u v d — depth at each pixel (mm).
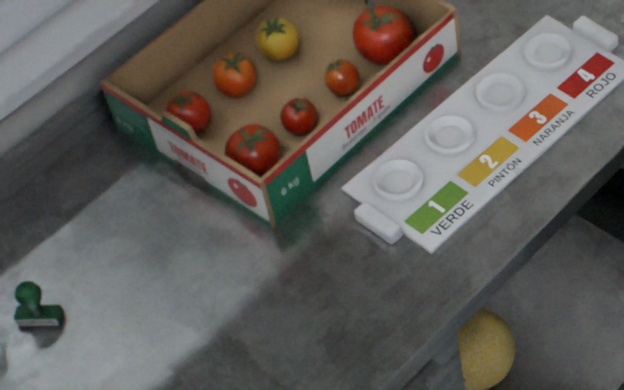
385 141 2221
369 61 2286
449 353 2107
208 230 2128
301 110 2194
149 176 2184
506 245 2112
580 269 2962
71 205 2154
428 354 2043
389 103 2220
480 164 2185
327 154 2152
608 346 2859
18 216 2142
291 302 2057
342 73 2230
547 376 2821
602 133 2229
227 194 2144
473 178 2170
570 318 2896
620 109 2256
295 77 2288
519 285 2940
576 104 2251
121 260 2098
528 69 2292
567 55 2297
